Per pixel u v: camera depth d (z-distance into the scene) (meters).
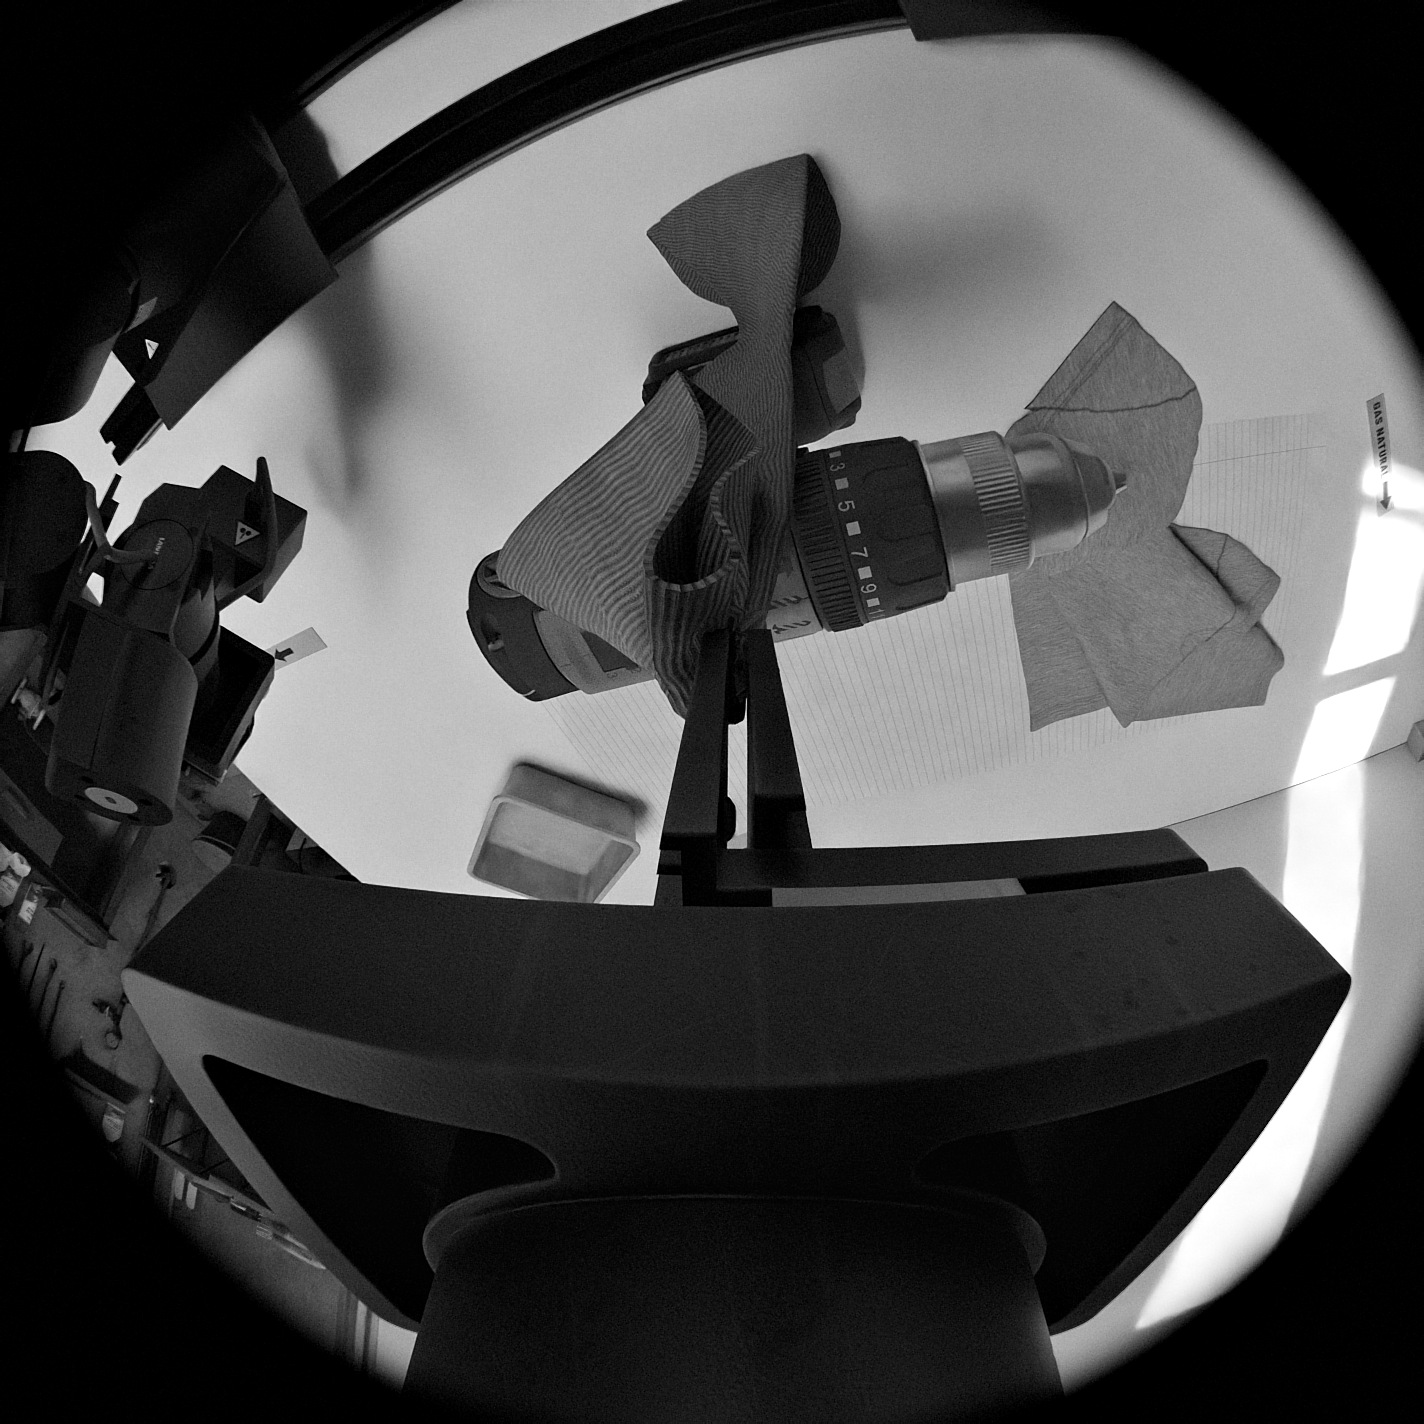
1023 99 0.227
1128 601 0.445
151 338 0.265
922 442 0.388
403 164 0.240
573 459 0.407
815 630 0.213
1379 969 0.410
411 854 0.752
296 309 0.282
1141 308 0.304
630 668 0.216
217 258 0.240
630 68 0.209
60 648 0.170
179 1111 1.488
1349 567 0.398
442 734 0.595
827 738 0.571
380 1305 0.053
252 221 0.232
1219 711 0.525
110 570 0.179
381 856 0.764
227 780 2.103
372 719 0.587
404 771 0.638
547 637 0.210
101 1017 1.542
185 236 0.215
